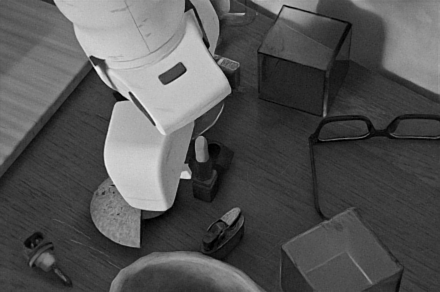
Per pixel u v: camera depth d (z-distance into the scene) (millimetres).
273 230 909
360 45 1041
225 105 1011
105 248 904
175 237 909
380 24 996
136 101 696
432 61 983
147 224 919
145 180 733
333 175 947
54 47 1053
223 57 988
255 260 889
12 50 1052
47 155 978
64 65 1035
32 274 889
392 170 948
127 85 684
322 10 1043
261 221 916
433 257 883
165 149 724
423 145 967
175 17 678
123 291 827
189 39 691
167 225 918
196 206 930
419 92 1031
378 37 1013
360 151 965
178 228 915
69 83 1019
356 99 1009
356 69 1036
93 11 628
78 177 959
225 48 1065
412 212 916
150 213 906
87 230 918
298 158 963
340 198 929
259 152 969
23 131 978
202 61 686
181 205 932
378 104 1004
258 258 890
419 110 996
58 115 1012
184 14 690
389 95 1011
